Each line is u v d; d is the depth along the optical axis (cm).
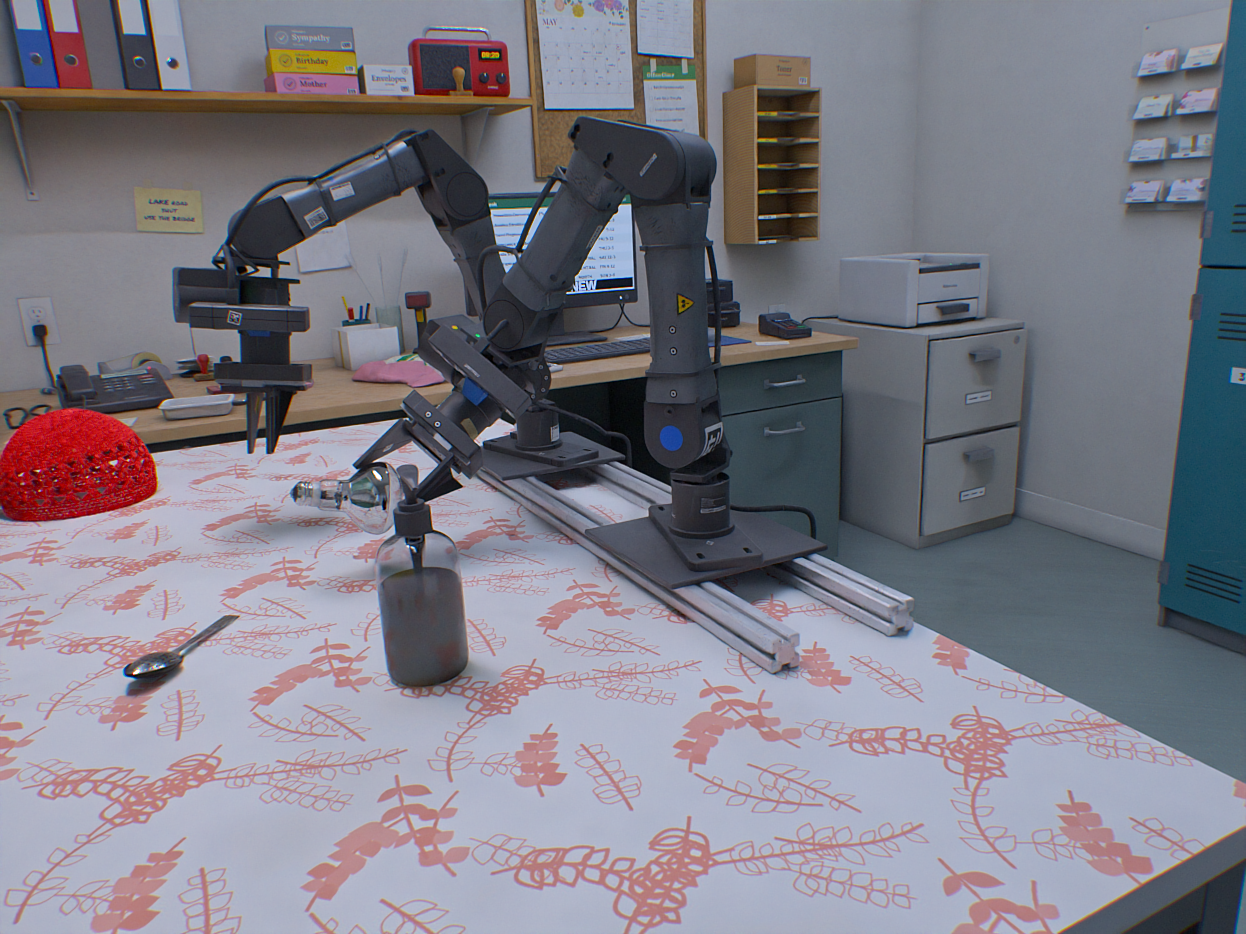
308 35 221.4
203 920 51.8
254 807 61.6
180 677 79.9
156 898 53.6
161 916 52.2
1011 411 305.5
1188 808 57.7
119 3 197.2
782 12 303.7
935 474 294.7
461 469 106.1
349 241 254.4
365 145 251.0
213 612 93.1
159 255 233.3
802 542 95.3
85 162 221.6
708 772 63.4
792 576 93.2
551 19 266.2
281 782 64.3
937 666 76.4
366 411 192.8
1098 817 57.2
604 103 279.3
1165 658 224.7
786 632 76.8
